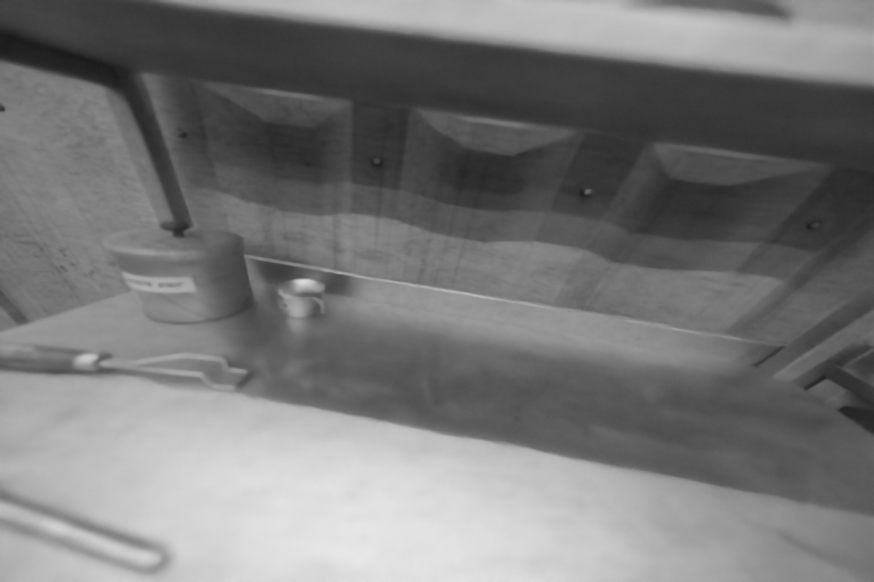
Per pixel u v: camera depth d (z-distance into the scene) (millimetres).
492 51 138
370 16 128
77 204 476
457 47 139
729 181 357
